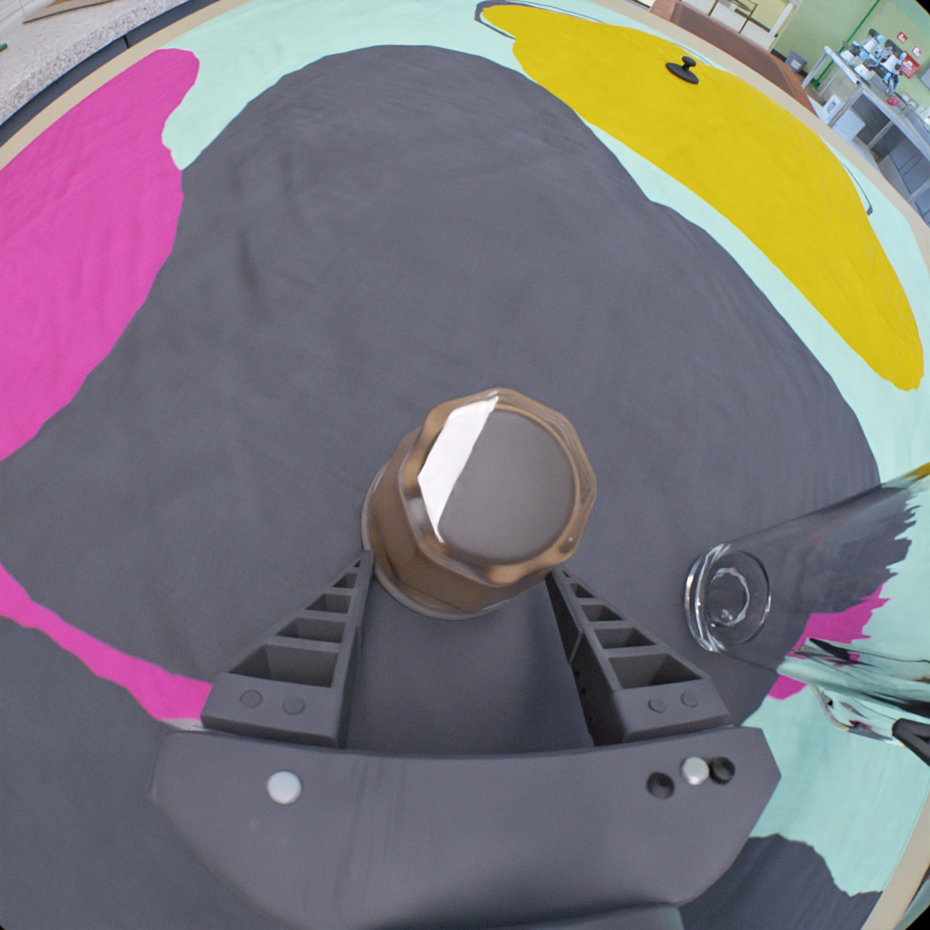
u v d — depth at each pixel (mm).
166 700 135
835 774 159
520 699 157
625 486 188
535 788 60
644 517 184
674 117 307
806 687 173
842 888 132
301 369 181
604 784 61
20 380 157
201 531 157
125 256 185
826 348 246
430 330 195
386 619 159
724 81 389
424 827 53
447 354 193
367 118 238
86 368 166
